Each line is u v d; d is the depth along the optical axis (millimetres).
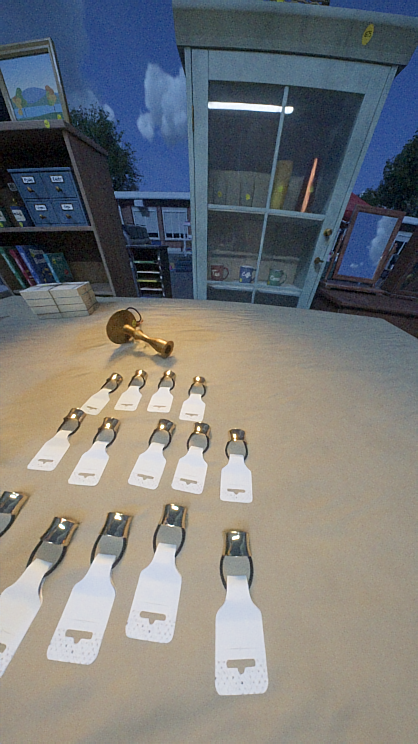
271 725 86
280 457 225
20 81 535
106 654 102
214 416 273
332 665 102
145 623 113
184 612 119
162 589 128
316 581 135
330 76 410
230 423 264
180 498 182
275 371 371
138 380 326
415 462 221
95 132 14779
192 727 85
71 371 335
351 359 431
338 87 421
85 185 653
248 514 174
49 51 488
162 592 126
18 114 583
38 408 260
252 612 120
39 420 243
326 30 357
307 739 83
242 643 109
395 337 574
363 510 177
